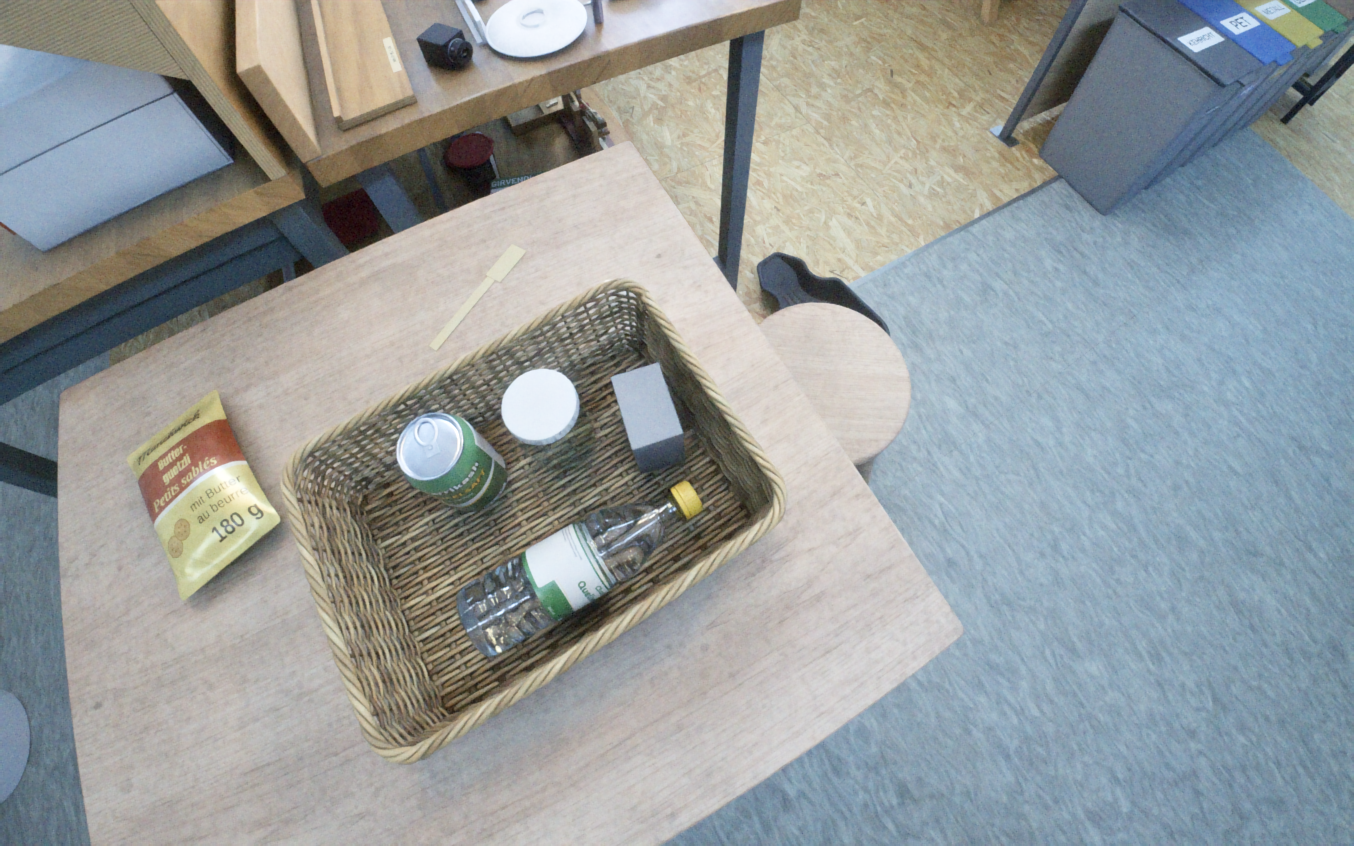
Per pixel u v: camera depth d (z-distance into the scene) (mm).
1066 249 1643
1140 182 1596
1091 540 1216
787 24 2154
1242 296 1586
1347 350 1500
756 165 1757
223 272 642
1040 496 1267
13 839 768
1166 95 1359
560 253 669
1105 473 1297
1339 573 1162
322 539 421
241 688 422
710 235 1614
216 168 566
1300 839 876
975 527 1230
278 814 377
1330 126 2093
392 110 631
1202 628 1111
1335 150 2008
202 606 453
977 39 2176
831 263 1580
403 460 423
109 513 486
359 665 370
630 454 547
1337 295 1610
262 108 516
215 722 406
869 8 2244
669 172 1730
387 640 417
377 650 399
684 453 524
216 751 394
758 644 471
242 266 652
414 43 700
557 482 528
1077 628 1119
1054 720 1027
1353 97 2240
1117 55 1431
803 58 2045
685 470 541
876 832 930
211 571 449
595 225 692
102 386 555
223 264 634
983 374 1424
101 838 344
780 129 1844
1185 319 1534
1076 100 1615
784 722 440
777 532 520
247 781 386
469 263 658
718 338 620
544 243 676
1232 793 935
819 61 2040
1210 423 1368
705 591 492
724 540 511
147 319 621
